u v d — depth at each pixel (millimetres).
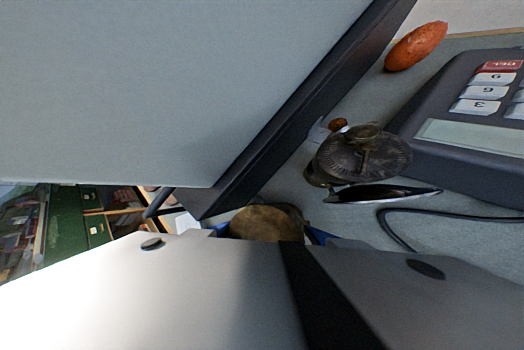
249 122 72
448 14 587
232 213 191
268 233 67
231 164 92
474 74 98
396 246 113
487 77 89
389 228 113
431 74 139
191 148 55
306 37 60
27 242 804
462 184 91
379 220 119
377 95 156
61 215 855
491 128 74
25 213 1160
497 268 90
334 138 77
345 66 98
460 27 603
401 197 53
